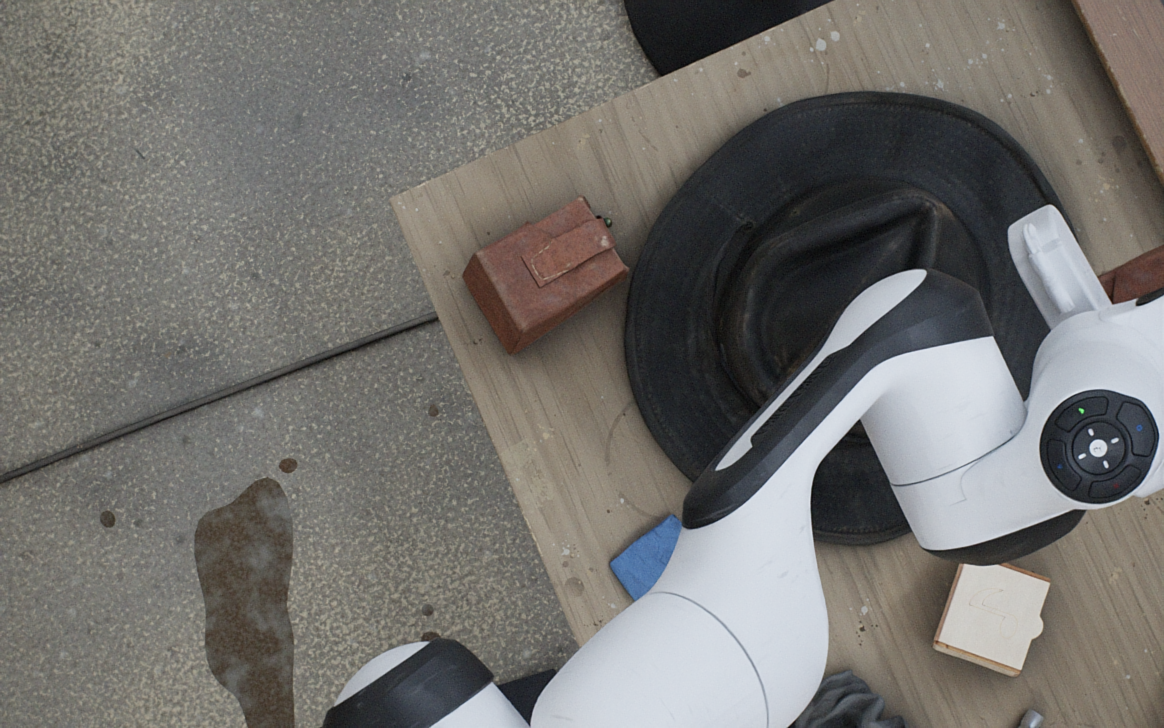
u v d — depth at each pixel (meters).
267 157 3.223
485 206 2.442
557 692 1.756
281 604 3.152
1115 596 2.361
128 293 3.213
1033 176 2.394
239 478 3.175
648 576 2.379
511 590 3.137
